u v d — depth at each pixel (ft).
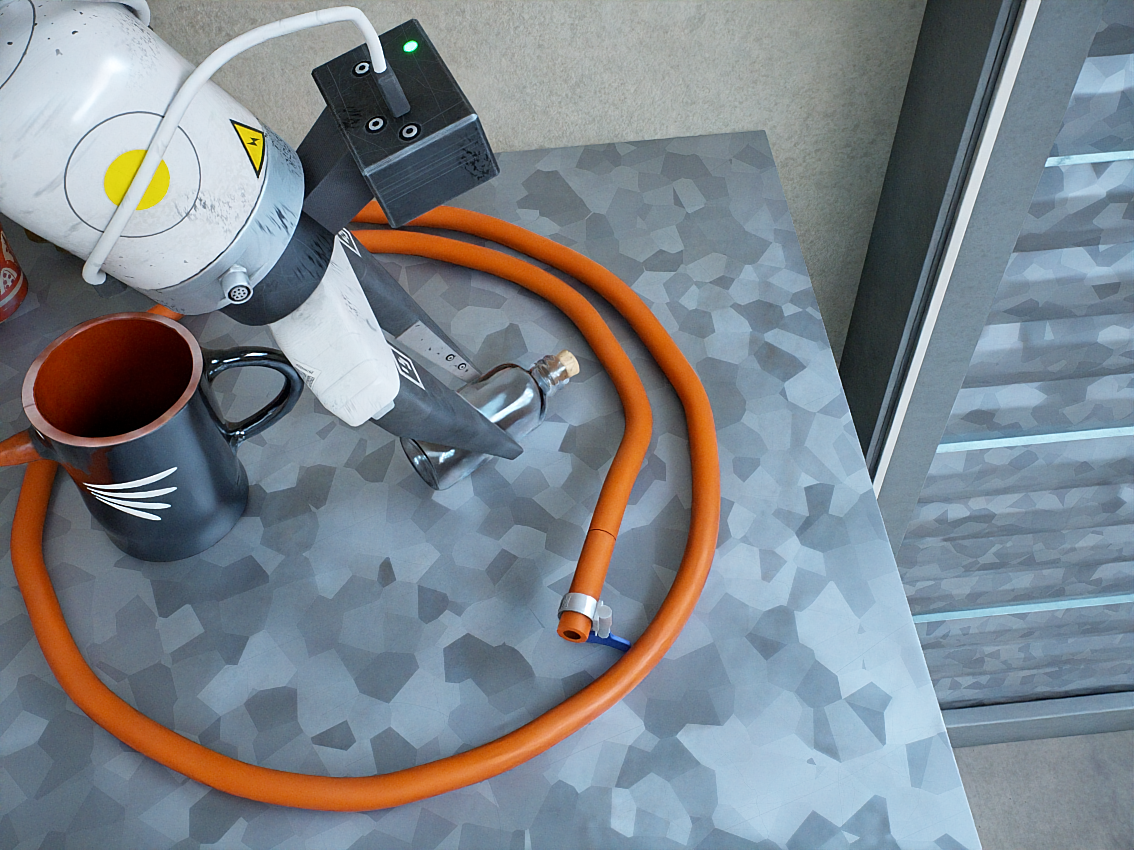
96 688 1.696
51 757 1.681
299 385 1.851
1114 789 4.614
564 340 2.138
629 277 2.231
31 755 1.683
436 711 1.704
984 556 3.652
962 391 3.025
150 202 1.199
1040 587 3.862
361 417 1.455
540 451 1.986
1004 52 2.020
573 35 2.269
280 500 1.942
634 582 1.825
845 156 2.582
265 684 1.739
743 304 2.179
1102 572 3.840
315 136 1.409
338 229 1.453
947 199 2.291
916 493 3.168
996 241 2.400
